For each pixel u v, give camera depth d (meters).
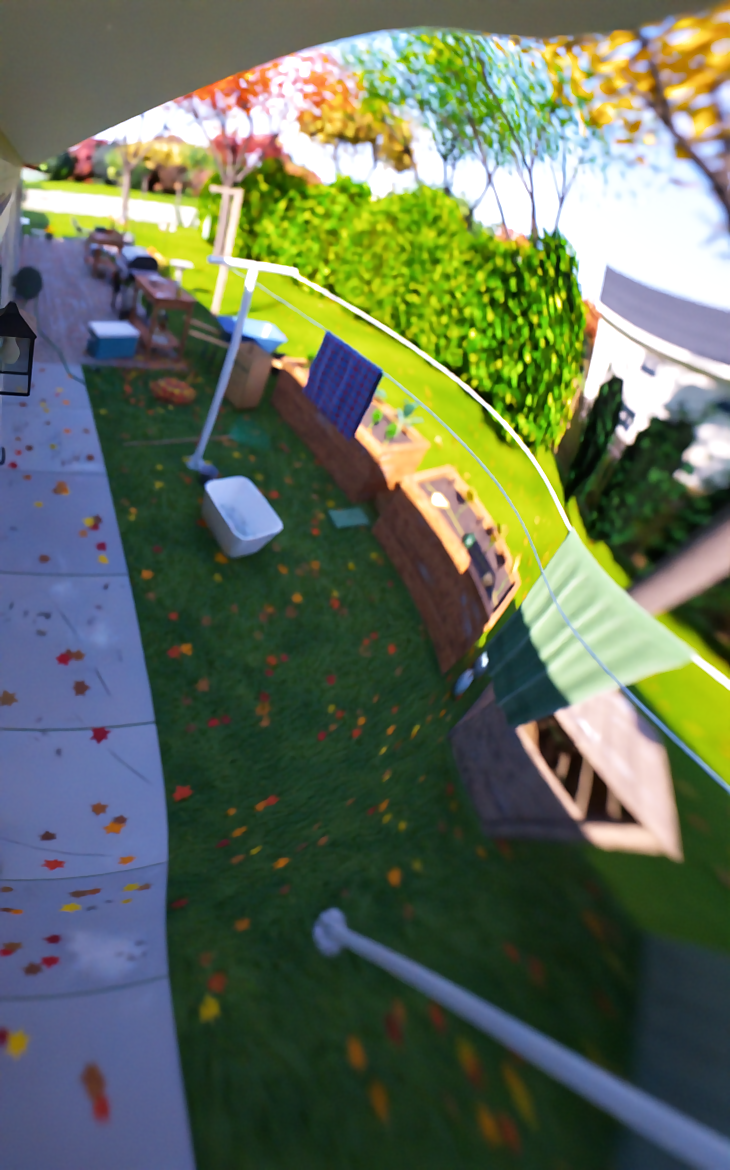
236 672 1.579
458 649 0.797
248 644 1.732
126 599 2.102
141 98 0.701
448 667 0.779
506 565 0.913
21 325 1.077
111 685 1.601
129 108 0.829
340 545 2.310
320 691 1.299
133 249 6.400
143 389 4.457
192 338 5.993
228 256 6.423
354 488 2.706
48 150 2.933
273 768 0.929
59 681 1.630
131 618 1.979
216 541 2.492
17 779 1.125
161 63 0.453
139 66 0.486
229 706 1.379
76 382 4.526
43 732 1.366
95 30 0.368
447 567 1.402
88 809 0.952
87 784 1.091
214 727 1.294
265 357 4.027
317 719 1.129
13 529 2.591
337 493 2.818
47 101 0.858
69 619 1.980
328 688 1.299
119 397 4.221
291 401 3.855
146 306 7.284
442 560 1.483
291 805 0.585
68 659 1.746
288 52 0.296
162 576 2.247
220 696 1.461
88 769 1.170
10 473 3.111
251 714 1.312
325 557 2.215
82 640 1.856
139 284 5.495
